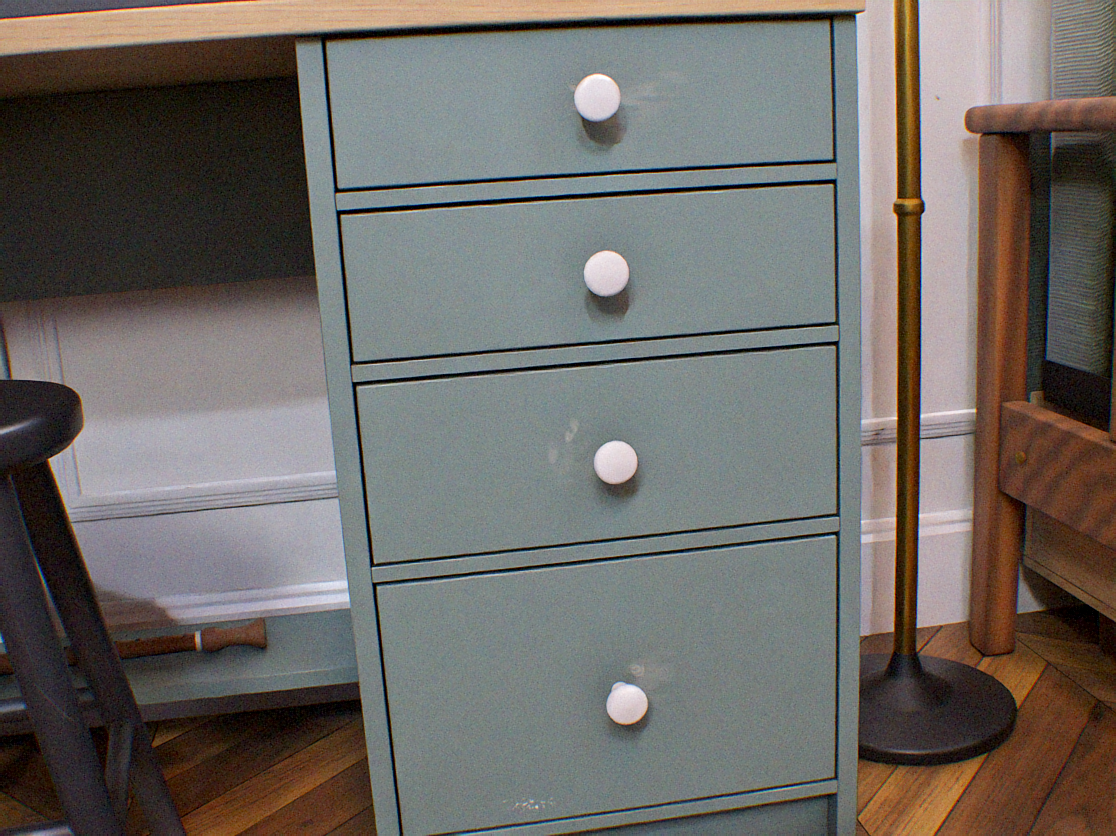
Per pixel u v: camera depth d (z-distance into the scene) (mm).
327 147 788
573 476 865
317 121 783
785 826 983
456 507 856
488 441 850
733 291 855
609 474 837
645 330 851
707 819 969
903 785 1069
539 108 805
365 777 1144
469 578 870
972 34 1277
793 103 833
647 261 840
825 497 902
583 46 801
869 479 1376
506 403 846
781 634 921
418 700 883
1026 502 1214
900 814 1023
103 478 1228
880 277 1320
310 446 1257
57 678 716
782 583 911
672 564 893
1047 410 1200
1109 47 1079
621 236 833
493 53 793
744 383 872
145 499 1233
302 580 1292
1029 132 1137
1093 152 1119
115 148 1117
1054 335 1221
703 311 855
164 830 978
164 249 1145
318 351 1237
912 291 1100
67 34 736
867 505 1383
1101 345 1144
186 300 1203
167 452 1233
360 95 784
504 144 807
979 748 1105
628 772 925
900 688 1175
